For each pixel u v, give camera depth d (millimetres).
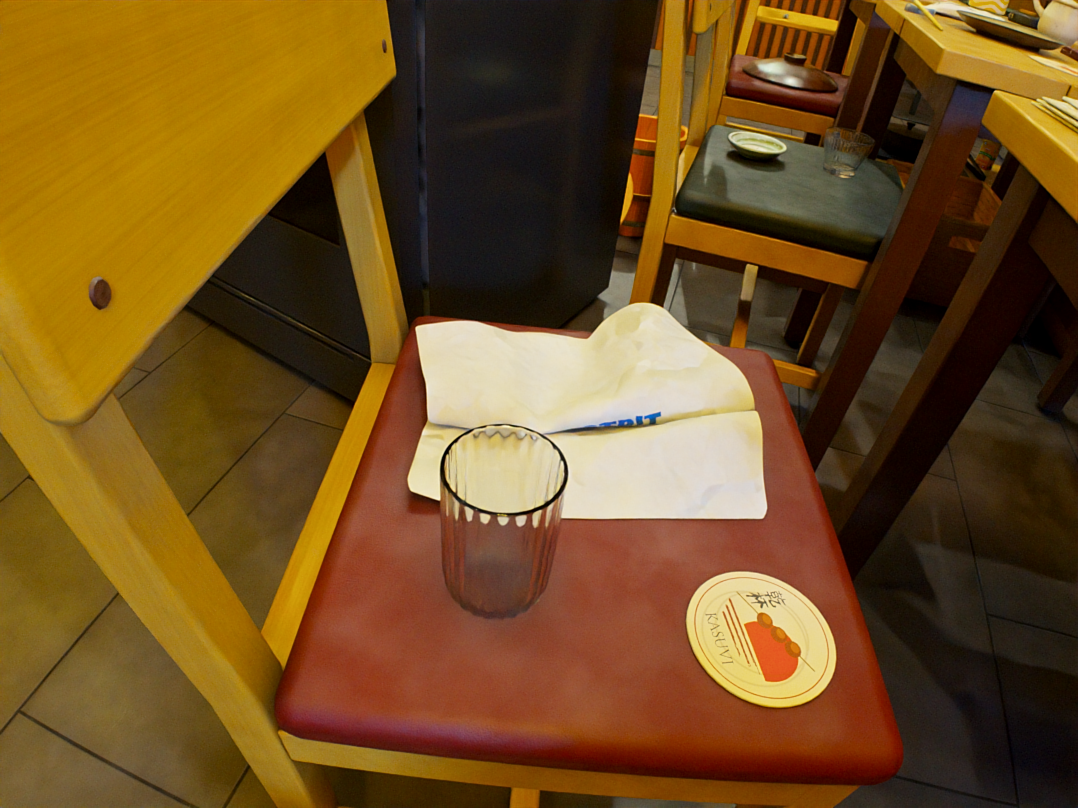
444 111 796
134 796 654
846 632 381
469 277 1006
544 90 955
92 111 172
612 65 1088
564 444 465
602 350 553
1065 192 332
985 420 1288
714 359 513
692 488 448
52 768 661
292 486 1014
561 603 383
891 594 942
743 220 888
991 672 847
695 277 1642
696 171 961
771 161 1032
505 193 989
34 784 644
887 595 940
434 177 836
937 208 725
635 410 481
